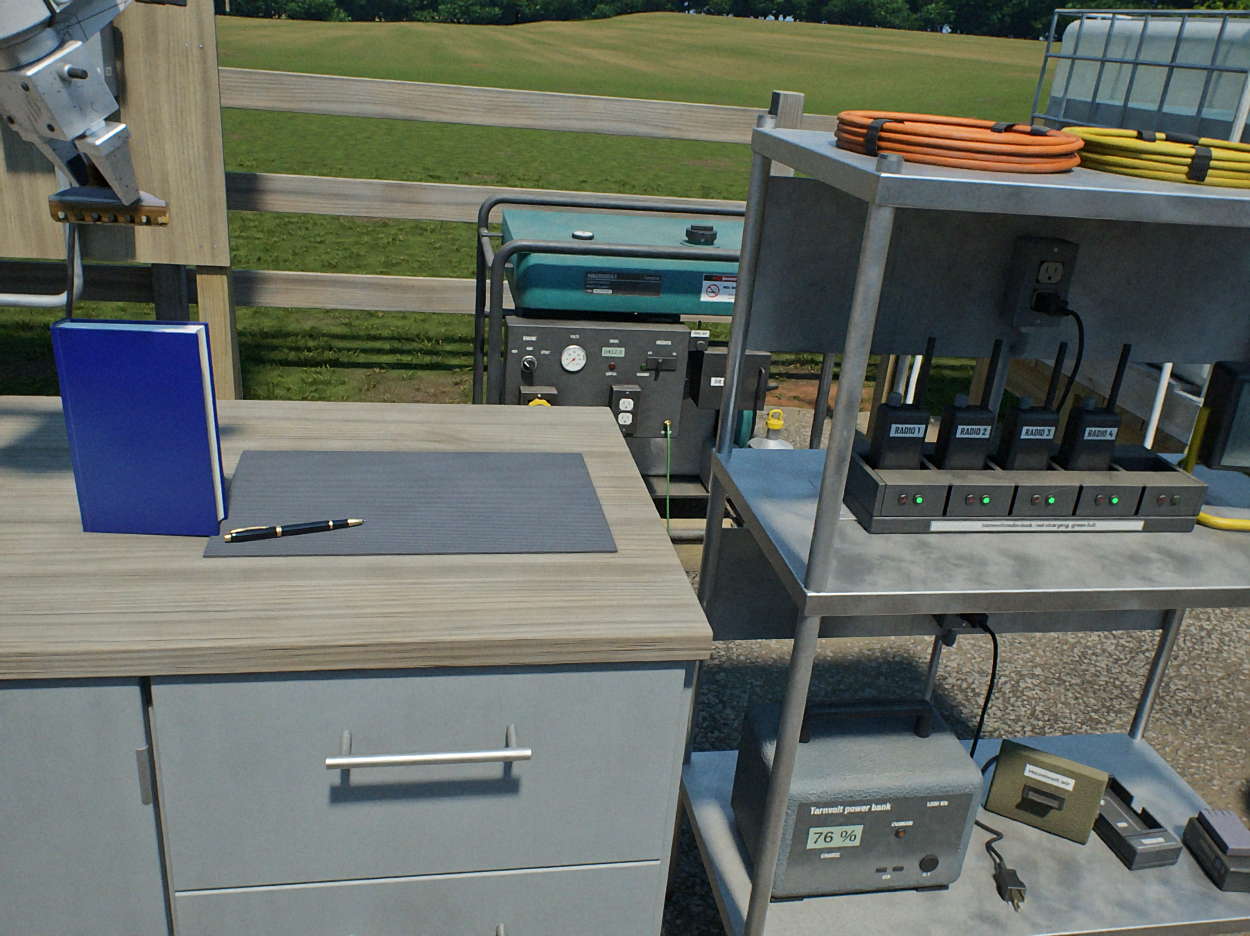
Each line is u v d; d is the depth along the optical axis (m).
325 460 1.233
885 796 1.391
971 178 0.991
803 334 1.469
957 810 1.424
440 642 0.912
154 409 0.985
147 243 3.139
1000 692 2.509
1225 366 1.389
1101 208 1.020
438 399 4.065
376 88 3.769
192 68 2.973
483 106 3.856
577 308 2.629
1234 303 1.570
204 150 3.064
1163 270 1.527
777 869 1.415
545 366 2.638
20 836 0.929
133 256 3.146
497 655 0.928
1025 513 1.320
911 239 1.440
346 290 4.037
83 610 0.905
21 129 0.820
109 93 0.812
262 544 1.033
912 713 1.459
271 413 1.365
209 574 0.978
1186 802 1.724
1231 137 2.703
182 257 3.172
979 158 1.061
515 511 1.149
